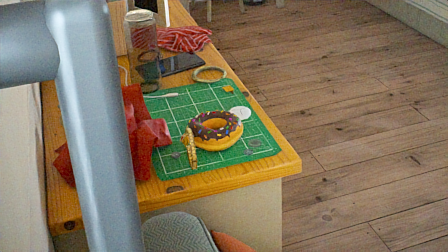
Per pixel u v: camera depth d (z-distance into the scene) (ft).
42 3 0.400
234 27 11.524
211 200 2.979
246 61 10.035
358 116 8.185
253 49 10.490
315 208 6.426
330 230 6.094
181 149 3.149
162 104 3.621
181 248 2.296
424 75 9.229
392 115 8.159
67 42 0.390
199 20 11.984
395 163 7.119
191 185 2.867
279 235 3.255
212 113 3.260
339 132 7.822
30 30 0.384
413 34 10.762
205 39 4.556
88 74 0.404
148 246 2.349
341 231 6.073
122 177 0.451
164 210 2.903
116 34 4.238
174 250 2.288
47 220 2.715
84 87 0.407
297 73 9.516
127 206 0.465
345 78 9.269
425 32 10.665
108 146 0.434
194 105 3.590
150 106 3.605
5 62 0.381
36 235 2.169
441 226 6.069
